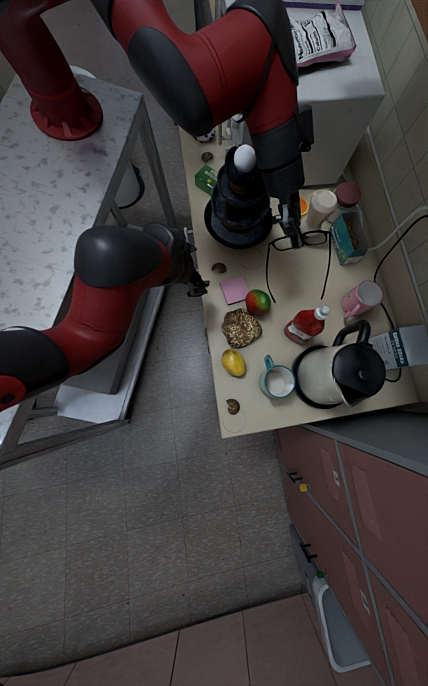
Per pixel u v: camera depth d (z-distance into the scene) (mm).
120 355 1346
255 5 312
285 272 803
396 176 736
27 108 822
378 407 738
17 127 804
